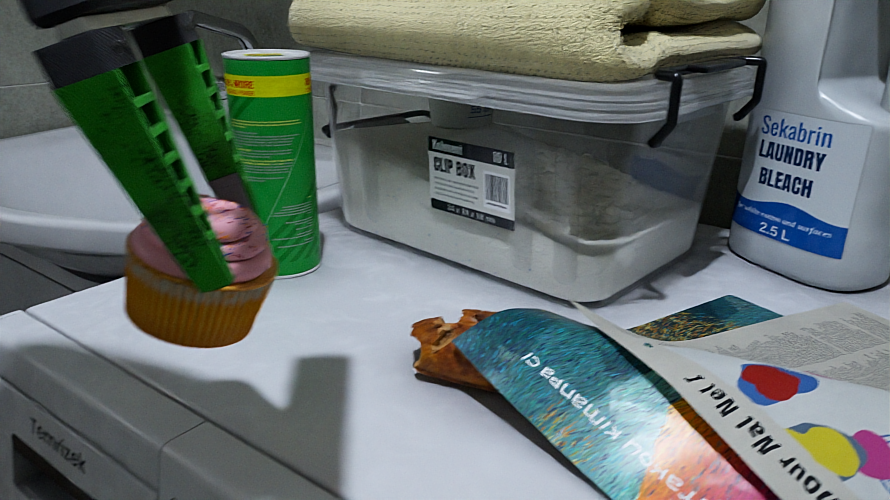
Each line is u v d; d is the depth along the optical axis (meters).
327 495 0.332
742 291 0.565
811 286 0.576
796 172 0.564
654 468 0.333
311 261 0.585
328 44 0.602
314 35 0.601
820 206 0.551
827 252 0.555
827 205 0.547
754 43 0.594
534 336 0.401
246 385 0.421
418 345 0.471
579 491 0.337
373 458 0.358
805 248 0.568
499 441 0.373
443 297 0.545
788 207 0.575
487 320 0.416
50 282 0.972
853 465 0.306
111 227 0.730
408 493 0.334
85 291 0.545
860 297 0.557
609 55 0.449
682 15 0.513
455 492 0.335
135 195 0.232
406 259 0.619
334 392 0.416
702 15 0.532
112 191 1.123
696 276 0.593
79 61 0.207
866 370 0.446
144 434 0.376
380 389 0.419
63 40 0.214
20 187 1.046
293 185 0.550
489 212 0.549
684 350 0.383
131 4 0.244
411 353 0.461
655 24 0.511
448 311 0.521
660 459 0.335
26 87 1.143
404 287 0.562
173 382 0.423
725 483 0.320
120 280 0.566
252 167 0.540
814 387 0.341
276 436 0.374
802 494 0.301
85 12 0.213
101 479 0.408
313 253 0.585
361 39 0.567
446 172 0.566
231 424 0.384
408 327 0.496
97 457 0.407
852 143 0.523
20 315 0.504
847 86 0.546
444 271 0.594
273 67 0.513
